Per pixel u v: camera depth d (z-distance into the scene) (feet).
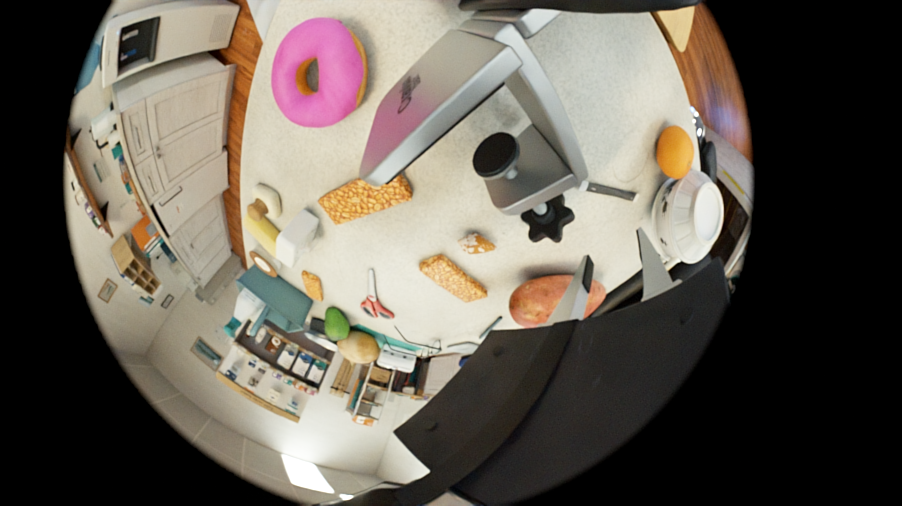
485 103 0.542
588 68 0.401
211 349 4.878
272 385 3.041
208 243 5.512
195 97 2.389
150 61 1.136
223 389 3.556
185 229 3.867
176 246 3.528
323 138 0.715
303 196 0.895
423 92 0.251
